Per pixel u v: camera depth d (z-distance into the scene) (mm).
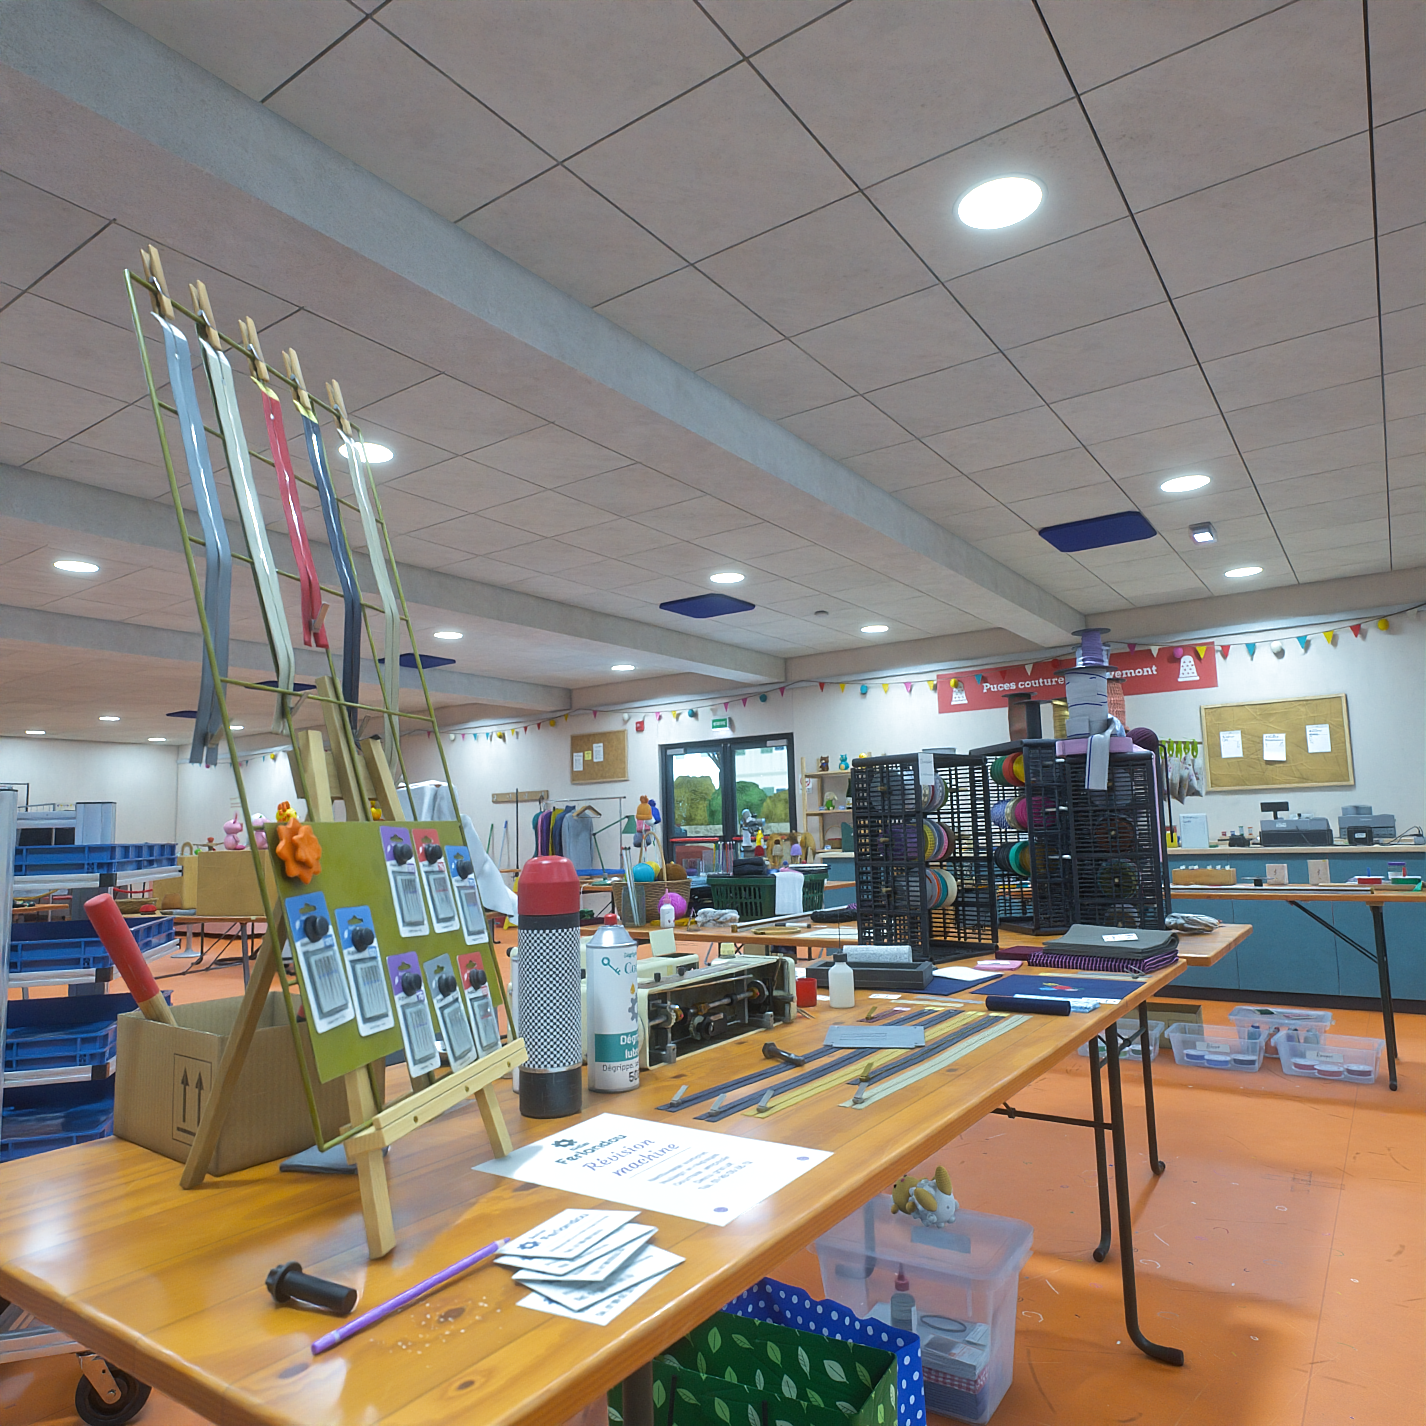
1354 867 5477
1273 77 2415
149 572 6477
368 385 3910
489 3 2137
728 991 1643
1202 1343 2039
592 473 4930
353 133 2517
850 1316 1731
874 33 2247
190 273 3111
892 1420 1358
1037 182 2779
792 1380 1464
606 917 1288
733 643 9511
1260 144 2655
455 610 6749
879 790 2393
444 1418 554
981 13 2200
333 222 2551
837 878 7310
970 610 7180
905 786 2377
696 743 11033
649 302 3358
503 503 5345
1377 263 3282
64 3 2050
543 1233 798
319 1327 662
